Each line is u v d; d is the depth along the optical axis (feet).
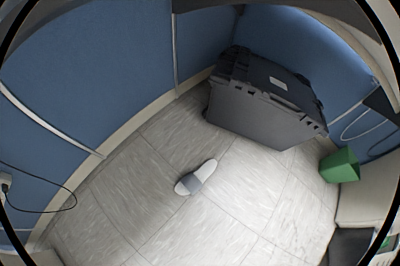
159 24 0.992
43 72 0.388
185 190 1.615
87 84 0.832
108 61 0.875
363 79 0.730
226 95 1.467
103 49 0.748
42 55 0.308
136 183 1.631
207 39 1.806
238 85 1.262
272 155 2.082
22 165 0.397
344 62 0.923
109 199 1.433
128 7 0.613
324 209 1.503
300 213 1.515
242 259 1.163
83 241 0.960
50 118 0.627
